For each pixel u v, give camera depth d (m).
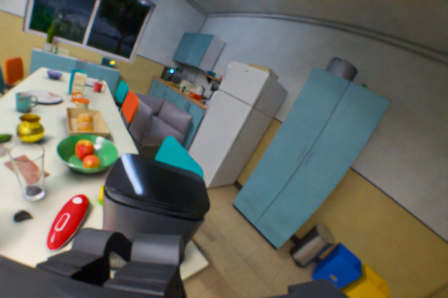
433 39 0.772
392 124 1.216
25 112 0.541
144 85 3.318
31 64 1.527
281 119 2.097
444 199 0.859
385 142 1.270
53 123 0.610
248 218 1.866
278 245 1.595
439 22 0.631
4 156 0.334
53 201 0.347
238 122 1.813
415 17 0.746
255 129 2.030
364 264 1.267
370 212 1.343
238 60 2.569
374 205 1.321
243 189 1.928
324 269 1.350
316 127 1.391
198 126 2.287
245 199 1.905
